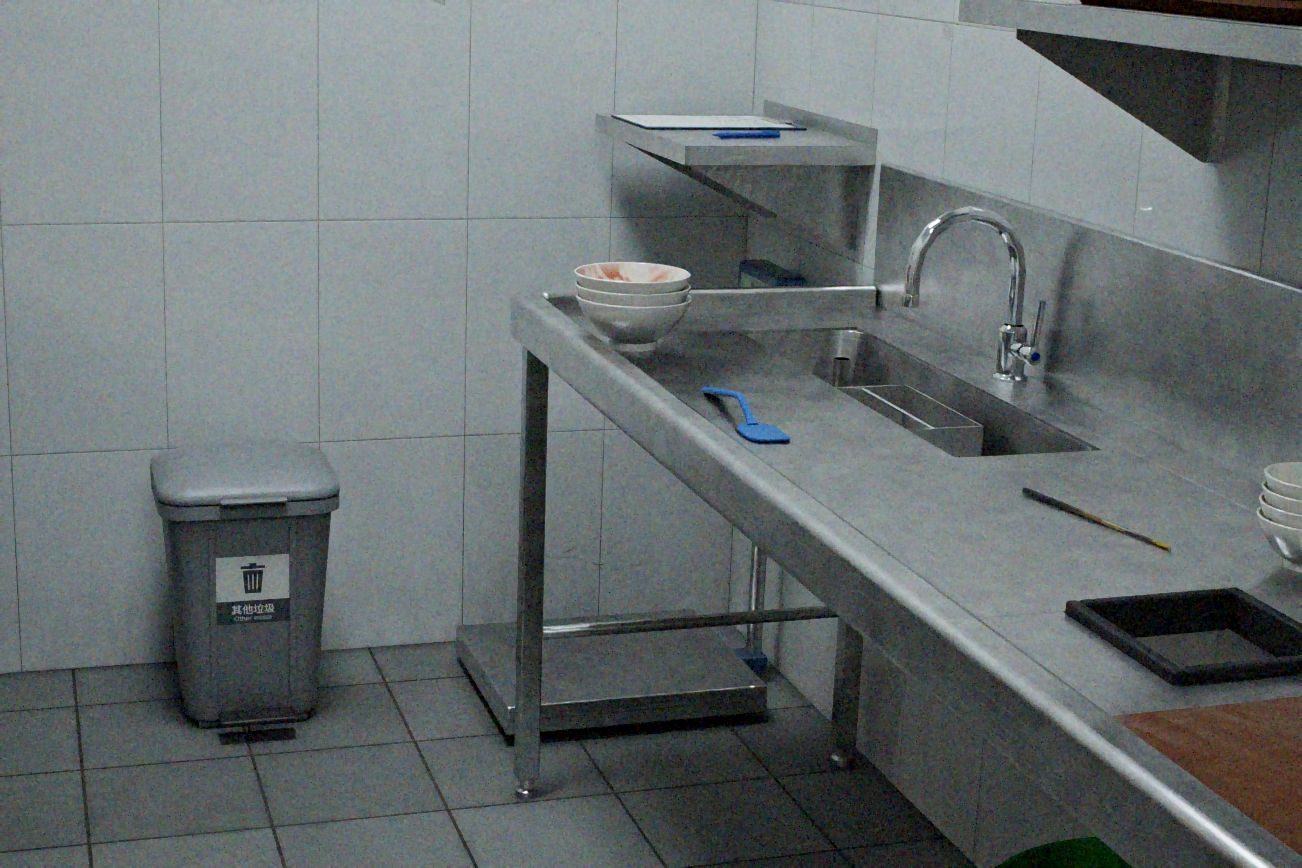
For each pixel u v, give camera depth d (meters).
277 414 3.932
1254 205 2.429
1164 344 2.595
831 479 2.355
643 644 3.968
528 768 3.417
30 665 3.905
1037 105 2.940
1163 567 2.067
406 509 4.064
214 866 3.141
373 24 3.798
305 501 3.571
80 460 3.835
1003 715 1.662
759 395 2.765
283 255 3.857
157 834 3.242
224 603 3.596
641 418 2.608
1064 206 2.877
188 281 3.813
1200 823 1.391
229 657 3.633
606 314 2.969
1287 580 2.038
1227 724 1.651
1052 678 1.648
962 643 1.738
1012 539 2.145
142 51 3.680
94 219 3.730
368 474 4.021
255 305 3.864
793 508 2.118
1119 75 2.432
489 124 3.917
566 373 2.959
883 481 2.354
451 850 3.230
